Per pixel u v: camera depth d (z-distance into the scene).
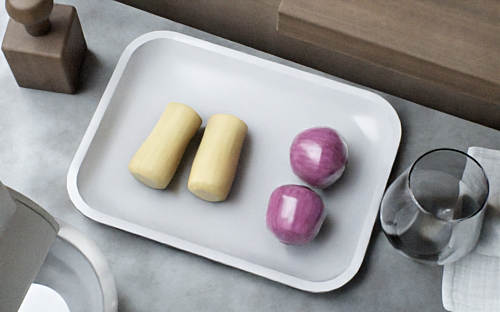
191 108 0.871
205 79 0.924
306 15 0.492
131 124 0.904
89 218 0.870
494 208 0.831
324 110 0.911
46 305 0.832
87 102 0.916
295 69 0.908
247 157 0.892
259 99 0.916
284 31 0.508
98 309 0.793
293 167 0.856
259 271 0.829
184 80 0.923
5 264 0.609
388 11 0.493
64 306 0.831
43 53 0.851
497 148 0.901
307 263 0.852
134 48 0.915
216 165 0.847
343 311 0.838
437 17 0.492
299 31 0.503
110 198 0.874
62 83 0.896
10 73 0.927
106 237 0.863
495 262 0.846
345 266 0.836
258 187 0.880
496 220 0.814
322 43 0.505
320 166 0.838
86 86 0.923
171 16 0.989
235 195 0.877
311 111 0.911
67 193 0.879
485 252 0.850
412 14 0.492
